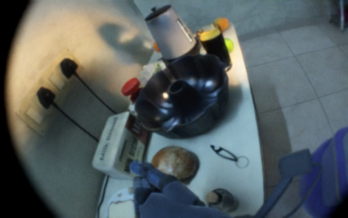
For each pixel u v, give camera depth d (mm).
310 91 1164
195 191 295
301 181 702
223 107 383
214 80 481
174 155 312
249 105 387
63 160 316
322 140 865
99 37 545
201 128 346
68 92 368
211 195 189
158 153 331
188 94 406
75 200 295
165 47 618
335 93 1015
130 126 395
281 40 1770
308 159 89
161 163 303
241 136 342
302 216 605
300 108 1121
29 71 270
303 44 1556
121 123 387
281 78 1407
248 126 350
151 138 451
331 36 1416
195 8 1839
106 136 378
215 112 349
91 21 510
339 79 1063
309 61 1367
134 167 167
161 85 520
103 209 329
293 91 1253
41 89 268
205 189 291
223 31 707
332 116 923
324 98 1051
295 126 1050
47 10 320
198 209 114
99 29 548
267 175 918
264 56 1712
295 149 939
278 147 1015
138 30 806
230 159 308
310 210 534
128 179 350
